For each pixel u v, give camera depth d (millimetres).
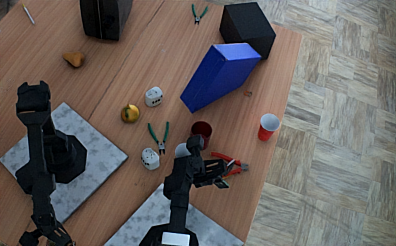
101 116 1544
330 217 2157
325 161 2395
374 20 3348
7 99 1539
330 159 2407
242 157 1495
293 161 2378
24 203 1279
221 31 1875
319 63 2915
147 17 1911
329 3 3401
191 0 2021
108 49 1761
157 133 1524
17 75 1621
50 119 1174
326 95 2729
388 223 2141
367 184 2310
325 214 2168
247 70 1626
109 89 1627
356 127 2581
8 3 3002
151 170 1425
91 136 1463
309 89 2746
